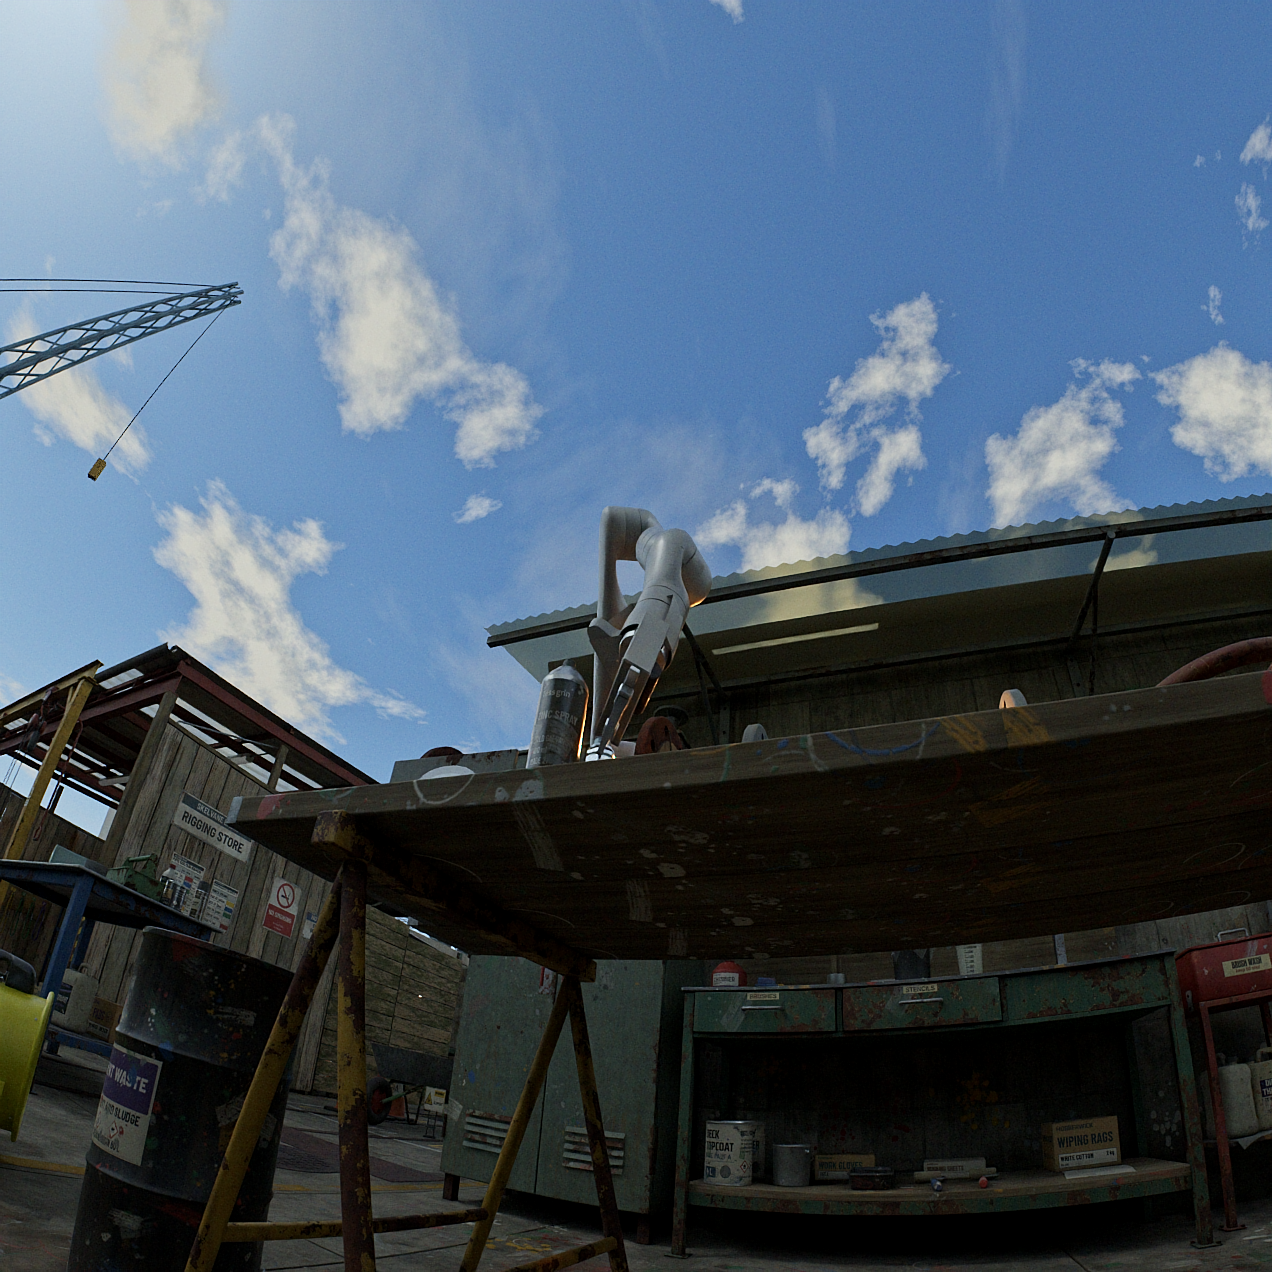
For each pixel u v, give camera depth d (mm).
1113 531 2249
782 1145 2144
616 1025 2354
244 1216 818
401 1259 1349
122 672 4935
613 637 795
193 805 4729
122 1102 754
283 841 815
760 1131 2250
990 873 728
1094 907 853
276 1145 945
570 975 1184
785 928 954
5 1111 904
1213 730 447
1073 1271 1377
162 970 866
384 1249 1394
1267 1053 1897
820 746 548
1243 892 817
